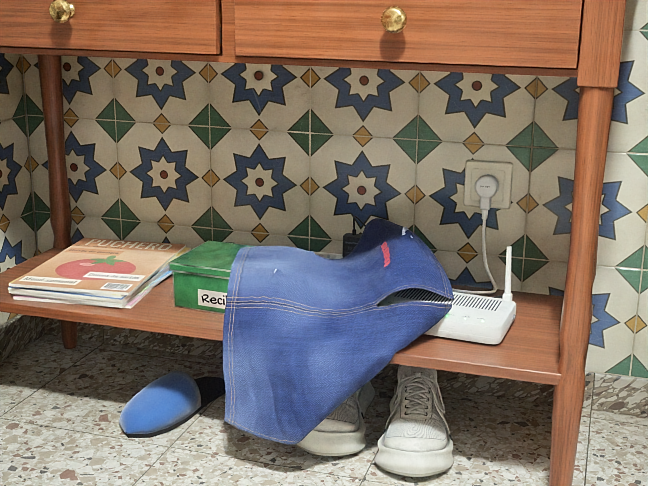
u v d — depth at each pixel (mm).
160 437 1582
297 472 1477
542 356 1378
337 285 1507
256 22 1293
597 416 1673
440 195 1681
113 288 1557
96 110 1841
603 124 1207
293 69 1699
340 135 1707
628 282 1624
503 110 1607
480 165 1634
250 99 1739
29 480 1446
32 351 1926
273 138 1747
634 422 1652
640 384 1656
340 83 1680
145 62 1782
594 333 1666
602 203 1601
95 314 1525
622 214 1596
